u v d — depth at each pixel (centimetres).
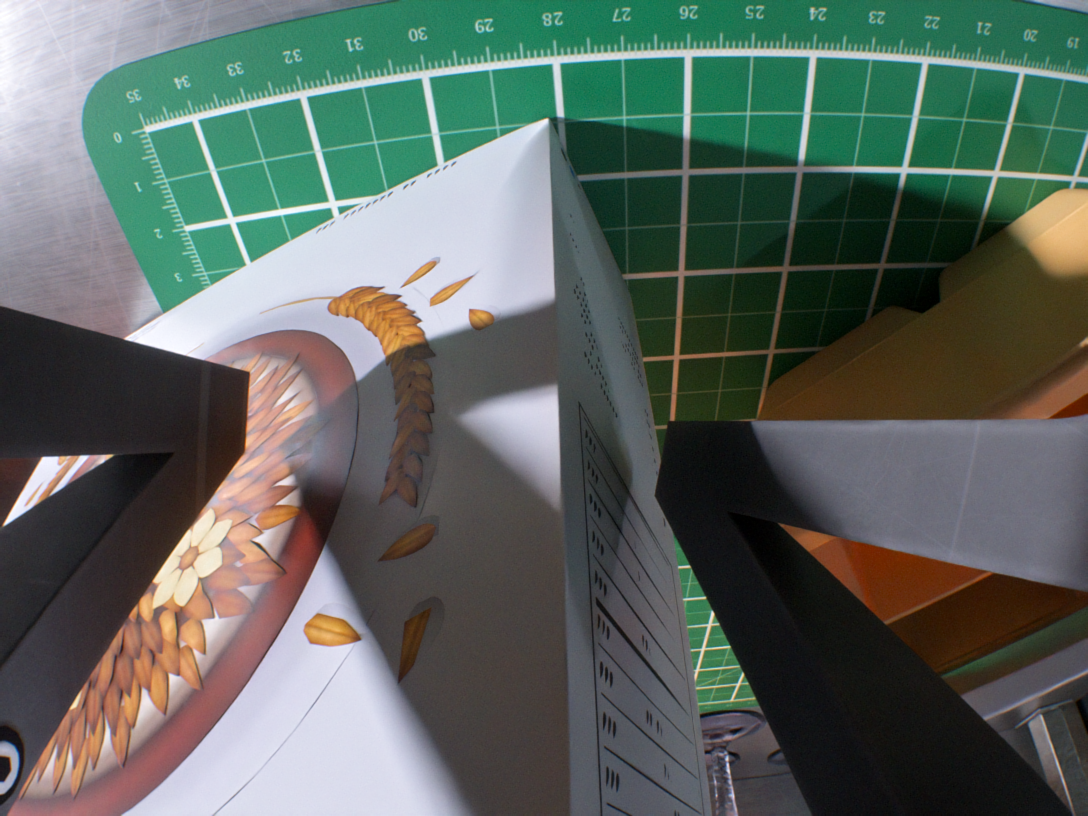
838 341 15.8
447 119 12.1
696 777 6.8
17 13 9.9
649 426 11.2
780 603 5.5
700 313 15.4
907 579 15.9
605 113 12.0
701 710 34.5
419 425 6.8
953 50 10.6
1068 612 16.3
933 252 14.0
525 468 5.7
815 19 10.5
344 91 11.6
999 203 13.0
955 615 18.9
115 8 10.2
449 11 10.6
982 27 10.2
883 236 13.8
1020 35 10.2
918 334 13.6
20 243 13.8
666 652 7.2
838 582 5.9
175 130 11.9
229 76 11.2
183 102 11.5
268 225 13.7
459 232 9.8
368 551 5.8
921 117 11.7
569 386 6.7
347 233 12.2
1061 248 11.5
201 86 11.3
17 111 11.4
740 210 13.5
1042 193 12.7
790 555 6.1
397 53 11.2
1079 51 10.2
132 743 5.3
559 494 5.4
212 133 12.1
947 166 12.4
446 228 10.1
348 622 5.3
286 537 6.5
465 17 10.7
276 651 5.4
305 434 7.6
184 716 5.3
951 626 18.8
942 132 11.9
